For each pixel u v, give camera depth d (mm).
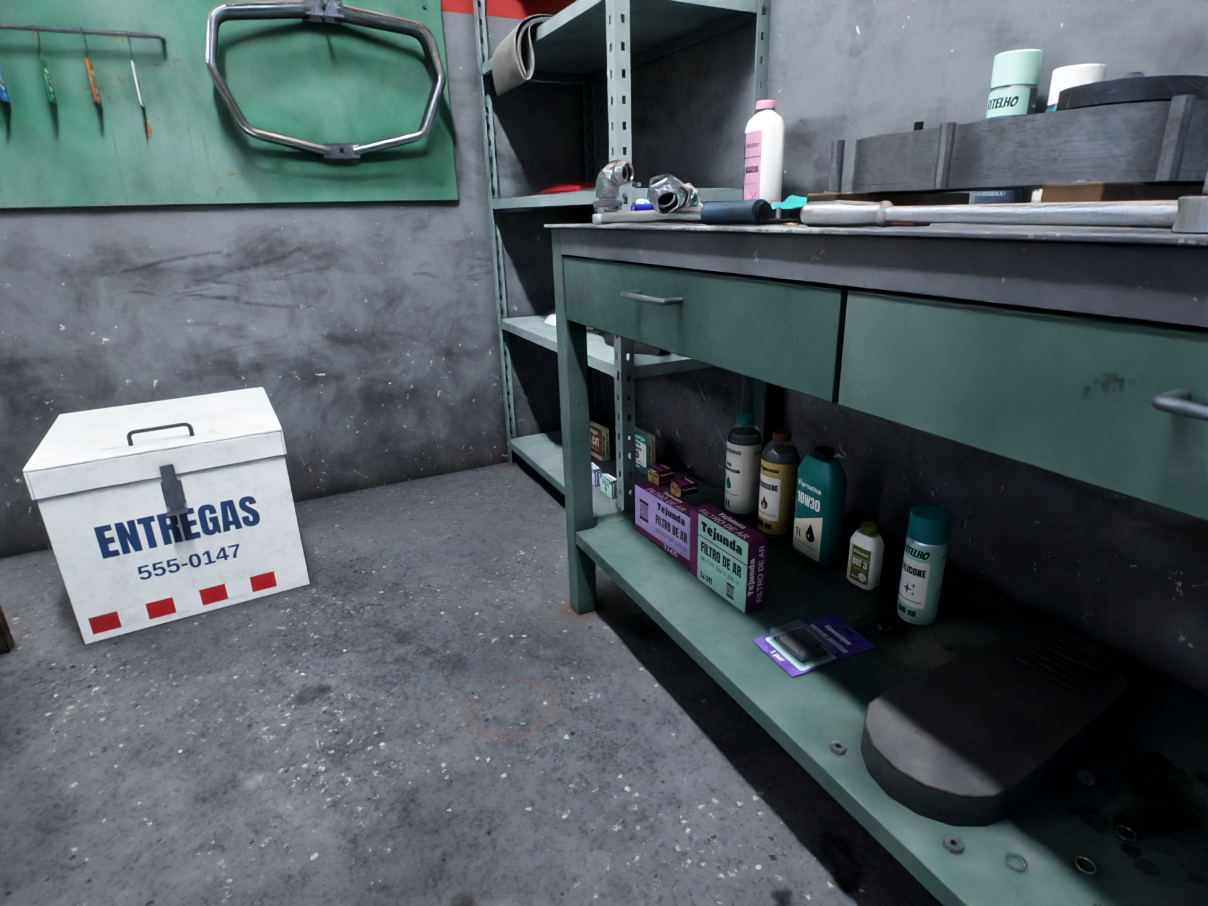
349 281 2127
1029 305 520
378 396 2271
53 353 1826
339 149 1981
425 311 2264
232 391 1943
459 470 2484
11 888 944
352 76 1957
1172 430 450
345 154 1951
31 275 1757
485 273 2323
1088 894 686
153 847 1006
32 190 1697
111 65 1701
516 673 1382
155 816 1060
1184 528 956
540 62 2063
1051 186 658
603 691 1325
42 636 1532
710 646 1099
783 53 1487
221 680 1376
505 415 2480
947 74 1156
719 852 985
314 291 2088
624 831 1022
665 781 1111
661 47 1884
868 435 1459
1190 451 443
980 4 1085
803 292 741
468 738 1212
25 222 1722
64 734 1234
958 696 904
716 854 982
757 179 1437
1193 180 643
